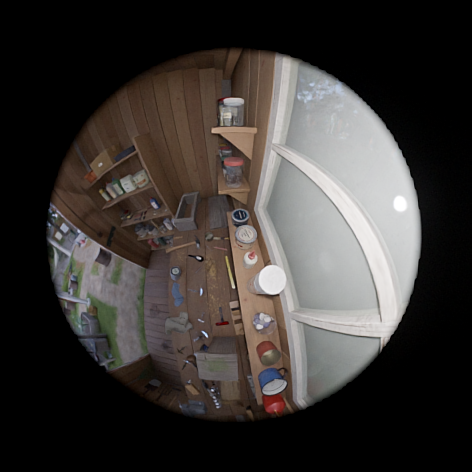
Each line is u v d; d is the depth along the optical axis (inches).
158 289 52.15
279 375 4.56
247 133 9.92
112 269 53.91
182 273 27.23
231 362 9.19
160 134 18.66
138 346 26.22
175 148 24.78
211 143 26.44
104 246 25.98
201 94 11.28
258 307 11.85
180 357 13.56
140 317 39.39
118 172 21.89
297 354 5.17
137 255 50.57
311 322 4.74
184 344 16.18
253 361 7.36
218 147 28.14
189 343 16.57
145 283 53.00
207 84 8.63
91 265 49.86
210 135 23.90
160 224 55.86
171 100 10.32
